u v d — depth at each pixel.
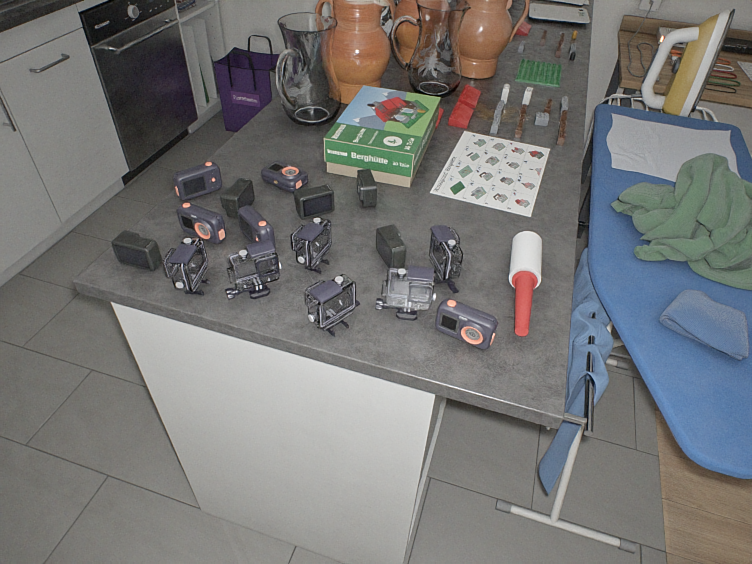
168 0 2.525
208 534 1.454
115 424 1.688
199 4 2.855
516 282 0.873
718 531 1.515
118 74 2.340
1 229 1.979
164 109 2.688
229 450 1.171
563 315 0.863
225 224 1.004
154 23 2.477
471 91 1.454
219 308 0.845
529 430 1.730
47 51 1.988
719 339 0.833
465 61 1.533
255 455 1.147
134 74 2.432
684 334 0.867
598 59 2.521
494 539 1.474
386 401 0.861
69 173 2.220
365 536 1.249
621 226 1.083
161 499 1.519
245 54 2.749
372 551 1.296
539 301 0.885
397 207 1.067
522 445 1.689
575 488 1.592
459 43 1.498
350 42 1.282
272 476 1.191
